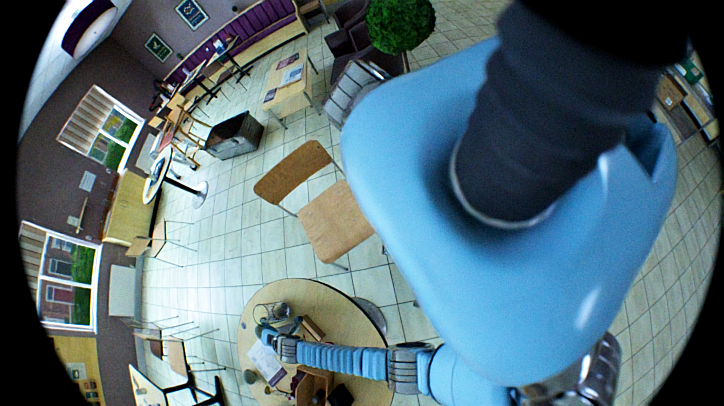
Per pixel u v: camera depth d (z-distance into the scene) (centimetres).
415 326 118.7
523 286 8.1
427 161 12.7
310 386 55.0
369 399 51.9
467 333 9.5
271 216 185.5
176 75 338.9
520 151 5.9
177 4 213.2
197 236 209.4
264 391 59.1
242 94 312.1
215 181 236.4
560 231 8.7
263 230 182.0
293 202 184.2
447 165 13.4
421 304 13.5
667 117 59.0
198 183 250.5
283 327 63.0
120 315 154.5
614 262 6.3
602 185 7.8
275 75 213.5
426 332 115.0
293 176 104.2
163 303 187.7
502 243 10.1
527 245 9.3
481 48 15.0
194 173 265.7
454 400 15.3
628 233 6.4
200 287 178.6
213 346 145.8
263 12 298.7
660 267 61.6
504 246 9.8
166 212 259.0
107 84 191.9
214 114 322.8
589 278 6.7
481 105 7.2
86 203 148.0
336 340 64.5
